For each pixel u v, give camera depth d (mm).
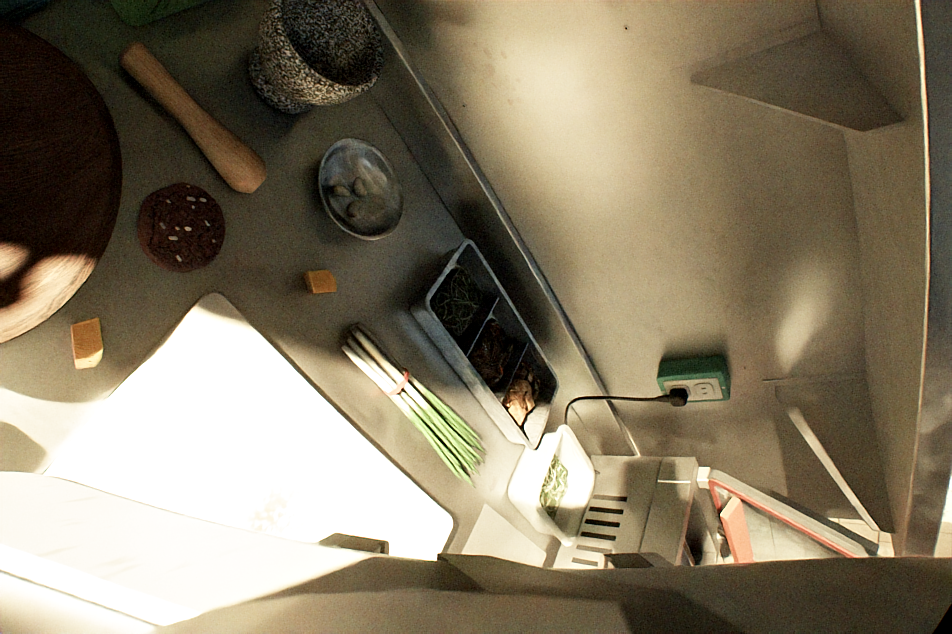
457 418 632
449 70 577
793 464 737
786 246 506
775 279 541
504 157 629
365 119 619
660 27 426
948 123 170
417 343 626
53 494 63
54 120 309
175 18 431
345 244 564
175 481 363
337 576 53
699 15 398
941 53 157
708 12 391
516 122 585
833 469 493
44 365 312
